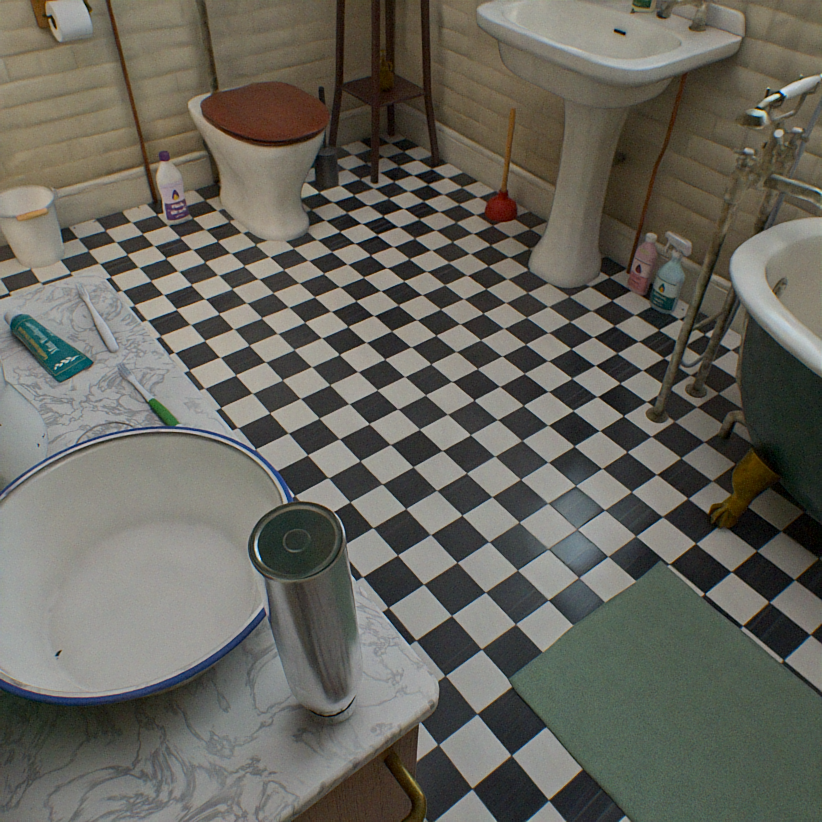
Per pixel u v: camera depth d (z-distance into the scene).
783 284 1.813
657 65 1.919
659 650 1.655
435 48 3.117
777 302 1.587
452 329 2.473
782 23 2.010
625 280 2.699
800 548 1.870
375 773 0.810
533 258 2.710
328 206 3.033
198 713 0.747
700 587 1.781
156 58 2.740
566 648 1.653
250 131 2.459
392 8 3.082
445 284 2.658
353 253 2.789
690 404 2.237
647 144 2.487
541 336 2.458
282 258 2.753
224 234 2.862
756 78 2.118
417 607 1.724
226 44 2.868
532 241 2.877
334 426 2.137
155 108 2.837
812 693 1.595
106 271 2.668
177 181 2.802
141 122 2.837
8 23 2.412
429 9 3.054
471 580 1.779
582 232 2.559
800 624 1.718
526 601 1.742
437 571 1.795
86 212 2.883
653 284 2.685
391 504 1.939
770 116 1.613
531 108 2.832
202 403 1.064
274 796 0.693
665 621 1.707
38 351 1.112
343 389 2.250
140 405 1.059
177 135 2.951
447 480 2.002
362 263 2.742
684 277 2.472
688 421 2.185
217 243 2.816
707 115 2.280
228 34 2.852
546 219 2.982
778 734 1.530
